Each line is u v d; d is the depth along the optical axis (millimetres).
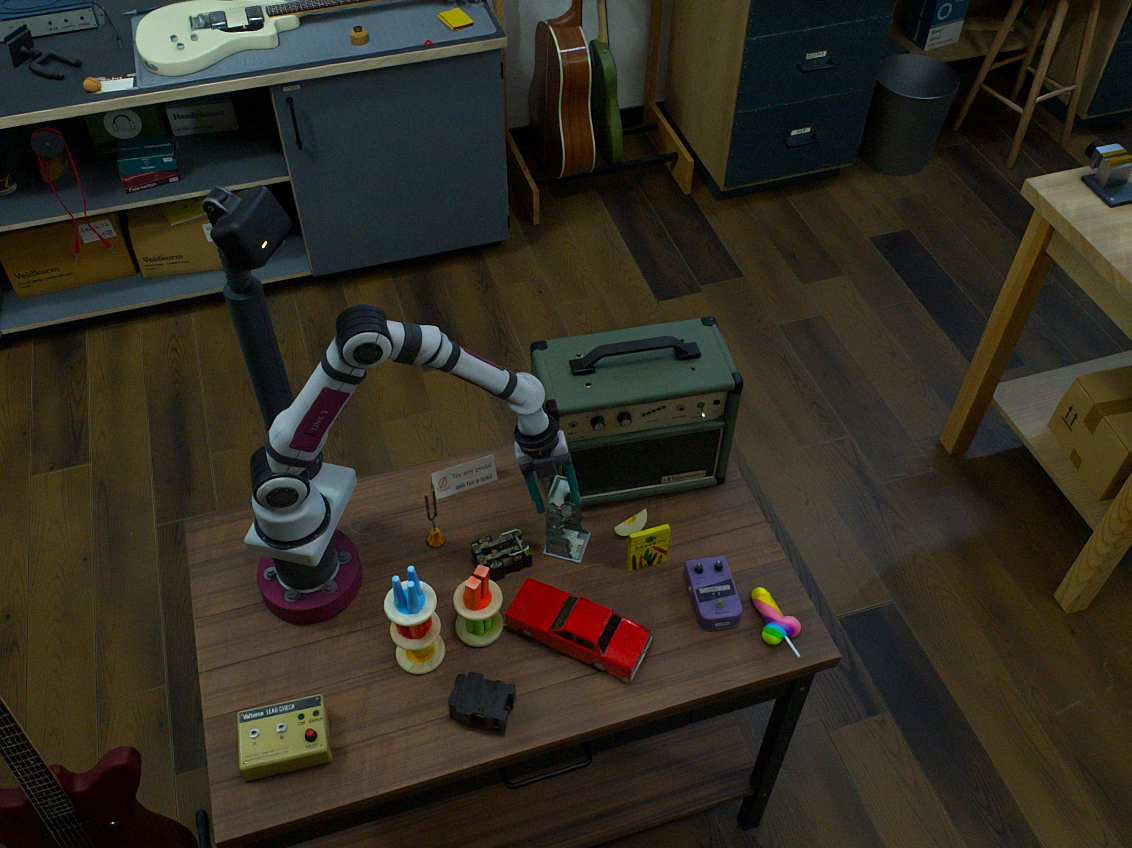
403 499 1938
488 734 1635
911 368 3214
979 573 2724
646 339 1748
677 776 2174
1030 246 2463
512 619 1721
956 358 3242
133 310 3365
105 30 3002
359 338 1401
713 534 1883
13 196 3084
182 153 3224
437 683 1692
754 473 2945
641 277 3502
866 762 2390
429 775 1592
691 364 1762
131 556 2770
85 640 2606
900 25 4034
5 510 2872
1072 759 2391
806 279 3490
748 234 3649
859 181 3847
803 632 1751
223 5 2996
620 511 1917
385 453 2999
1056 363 3226
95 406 3124
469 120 3150
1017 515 2846
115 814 1926
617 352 1728
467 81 3056
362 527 1896
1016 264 2526
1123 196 2320
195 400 3139
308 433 1515
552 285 3478
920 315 3371
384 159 3158
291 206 3616
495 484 1960
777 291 3452
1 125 2725
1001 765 2383
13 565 2753
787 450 3000
